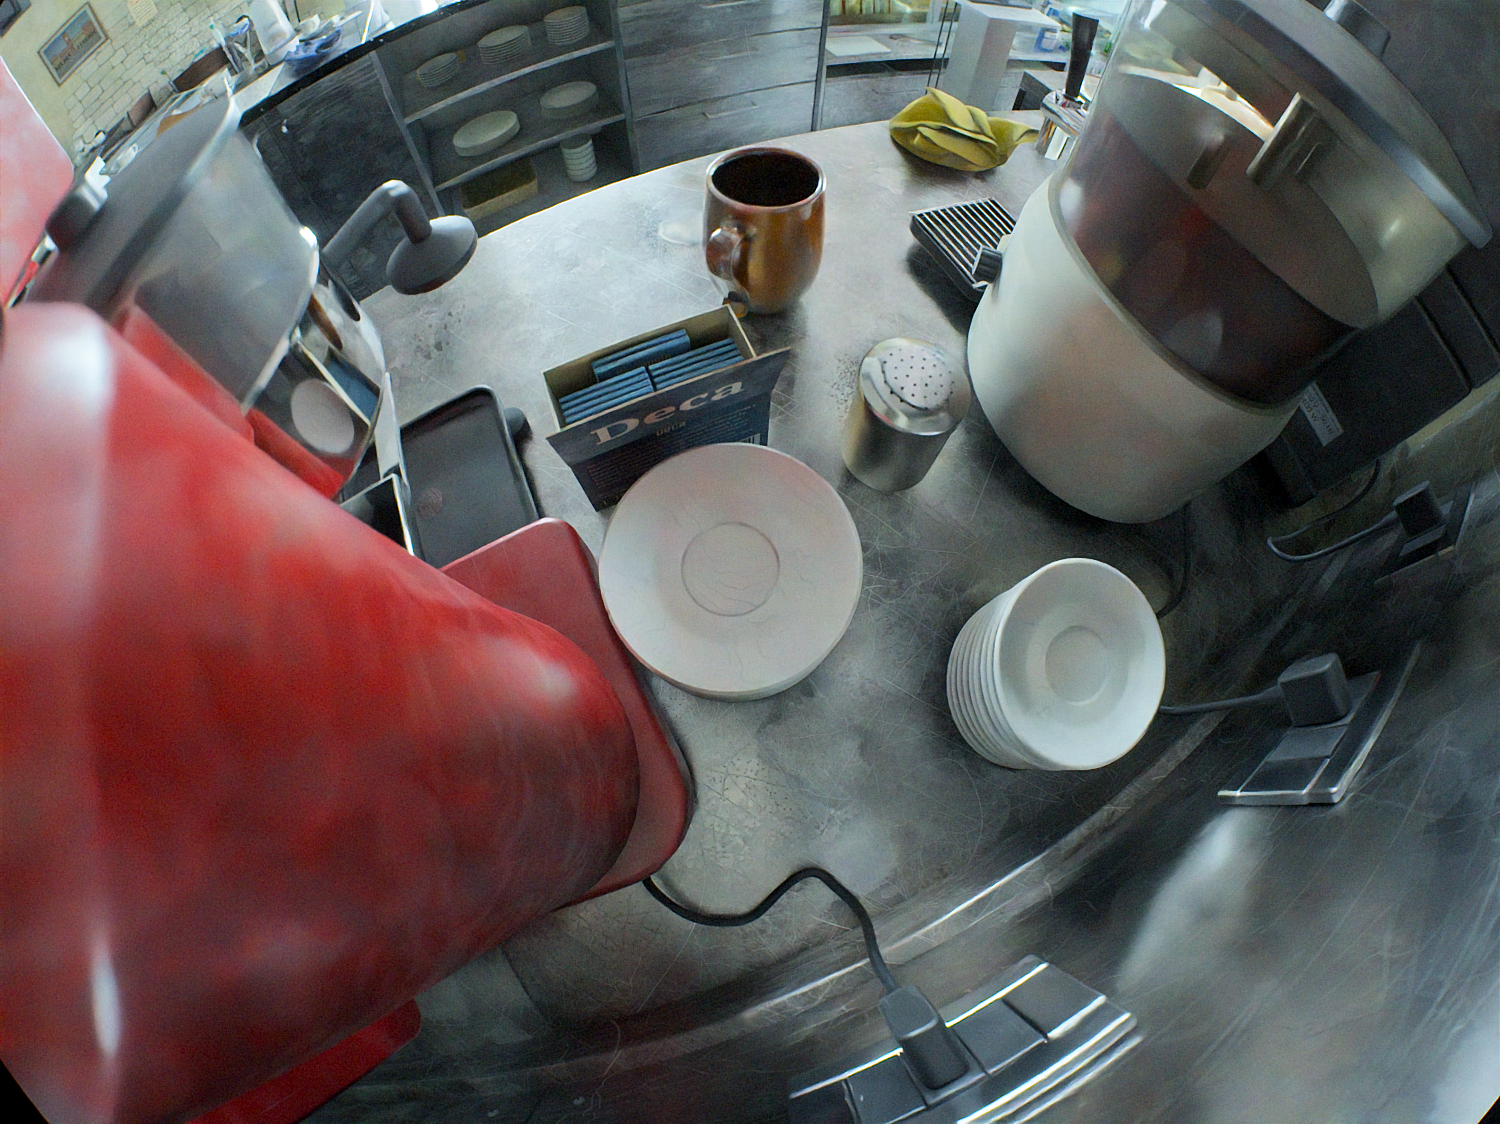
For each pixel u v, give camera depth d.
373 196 0.195
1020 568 0.396
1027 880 0.272
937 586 0.391
